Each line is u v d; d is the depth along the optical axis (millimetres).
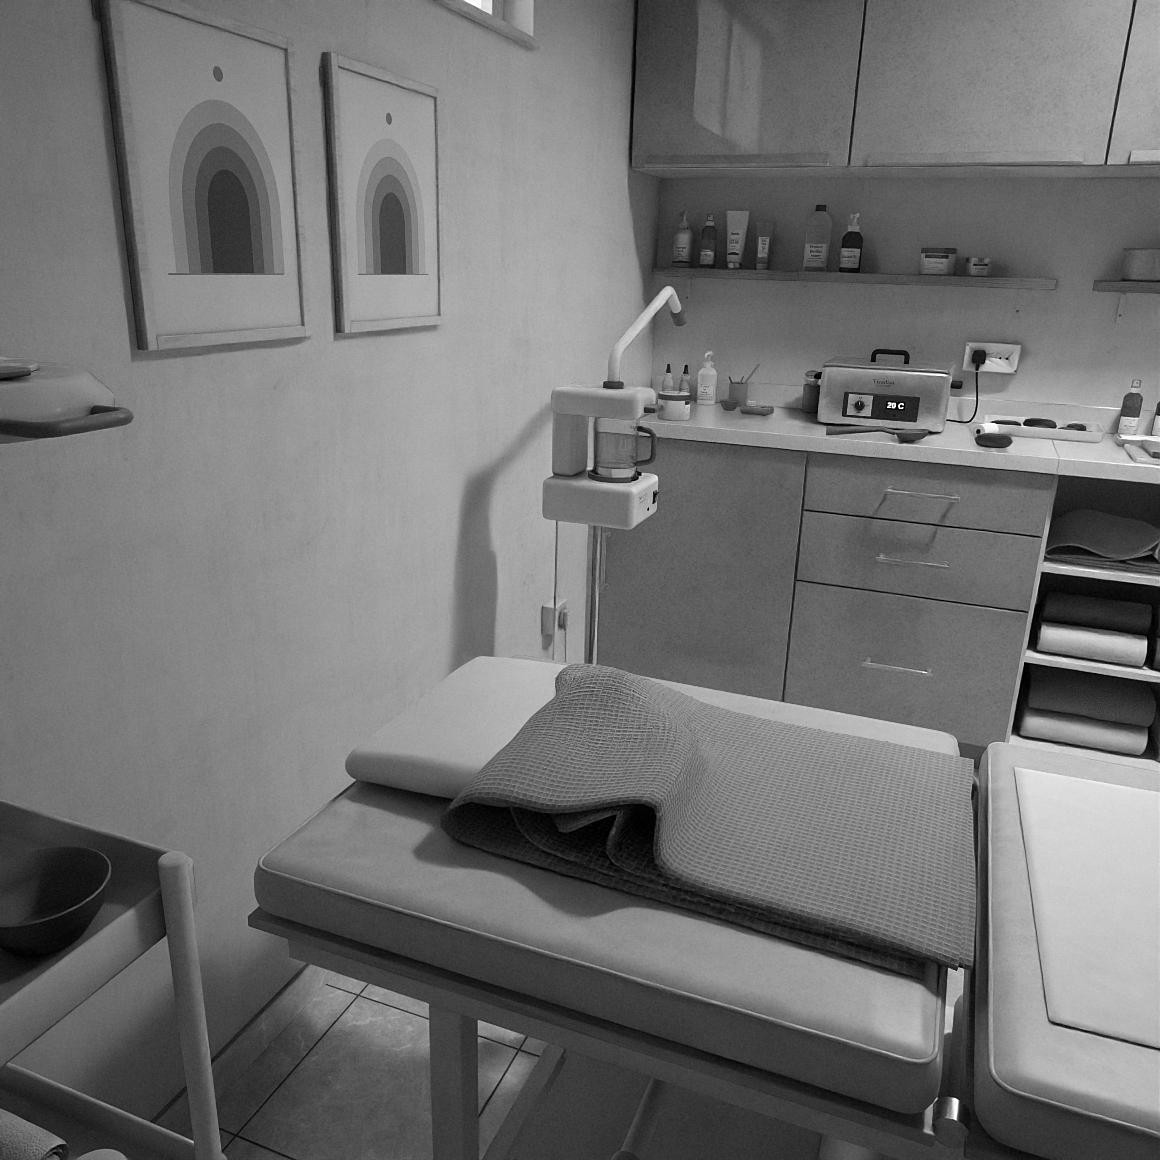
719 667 2831
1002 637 2512
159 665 1331
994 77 2337
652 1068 939
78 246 1120
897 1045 828
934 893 989
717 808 1125
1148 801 1216
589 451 2759
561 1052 1394
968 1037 934
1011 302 2743
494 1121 1553
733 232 2893
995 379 2815
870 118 2460
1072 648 2505
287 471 1527
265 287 1403
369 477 1743
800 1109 888
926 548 2519
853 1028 843
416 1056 1675
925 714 2645
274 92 1364
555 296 2388
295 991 1741
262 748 1567
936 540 2504
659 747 1122
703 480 2687
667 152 2666
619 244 2748
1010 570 2457
